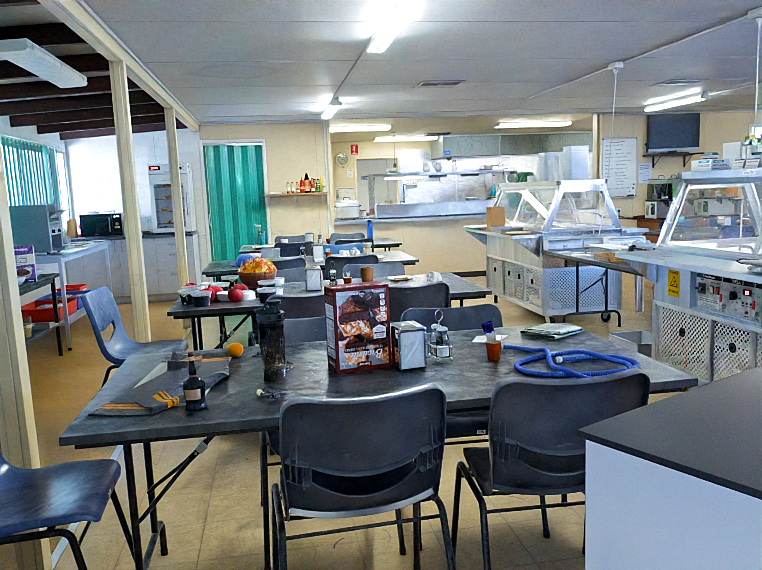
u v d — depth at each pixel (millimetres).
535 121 10829
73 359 5783
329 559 2466
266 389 2039
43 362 5718
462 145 12829
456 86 6643
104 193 9018
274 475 3223
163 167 8618
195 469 3333
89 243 7458
